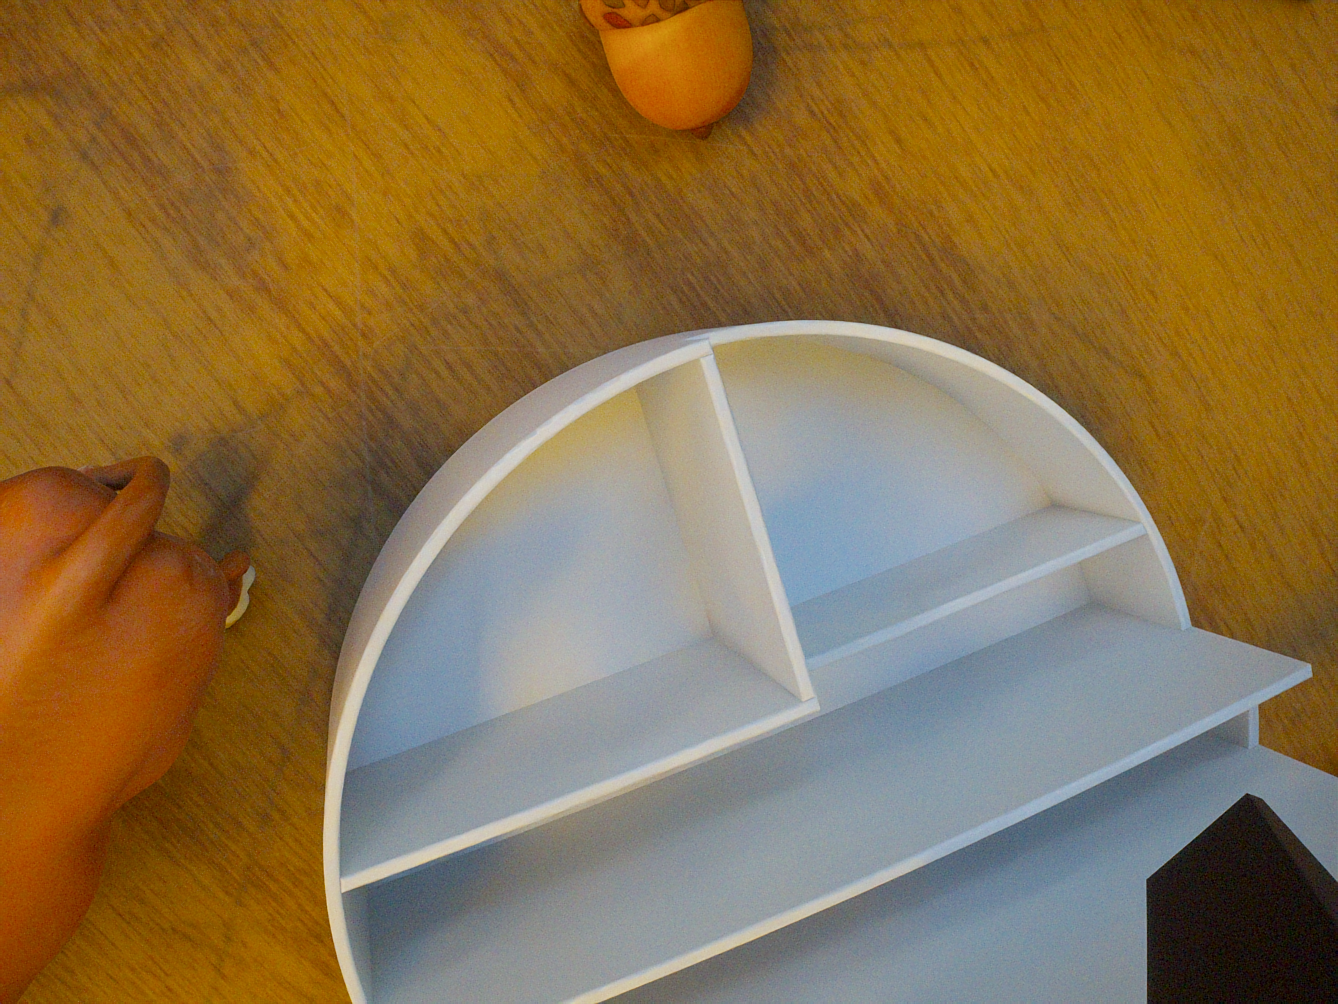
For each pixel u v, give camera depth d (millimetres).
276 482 186
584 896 171
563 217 192
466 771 176
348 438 188
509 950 162
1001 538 205
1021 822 185
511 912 173
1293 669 167
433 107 185
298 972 196
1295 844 71
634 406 195
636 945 154
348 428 188
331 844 150
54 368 176
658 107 179
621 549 198
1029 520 210
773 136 198
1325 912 65
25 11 168
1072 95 210
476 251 189
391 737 193
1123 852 167
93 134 173
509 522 193
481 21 185
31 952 129
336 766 149
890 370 205
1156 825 171
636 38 173
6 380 175
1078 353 216
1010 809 157
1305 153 224
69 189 174
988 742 179
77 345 177
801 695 162
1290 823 159
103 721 121
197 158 178
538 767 169
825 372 202
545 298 193
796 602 206
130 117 174
